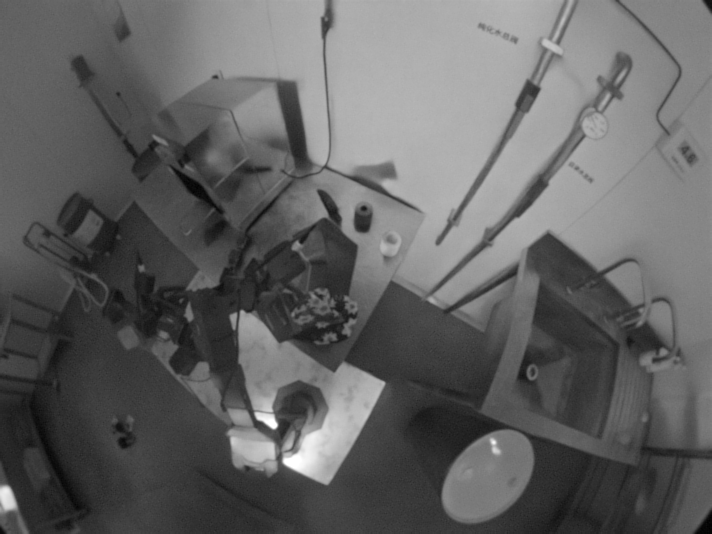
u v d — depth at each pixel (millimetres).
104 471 659
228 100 487
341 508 872
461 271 1059
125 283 1431
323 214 824
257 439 300
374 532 782
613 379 455
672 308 229
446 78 424
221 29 513
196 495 652
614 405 396
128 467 762
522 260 673
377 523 817
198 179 542
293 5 385
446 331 1372
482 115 452
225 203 627
